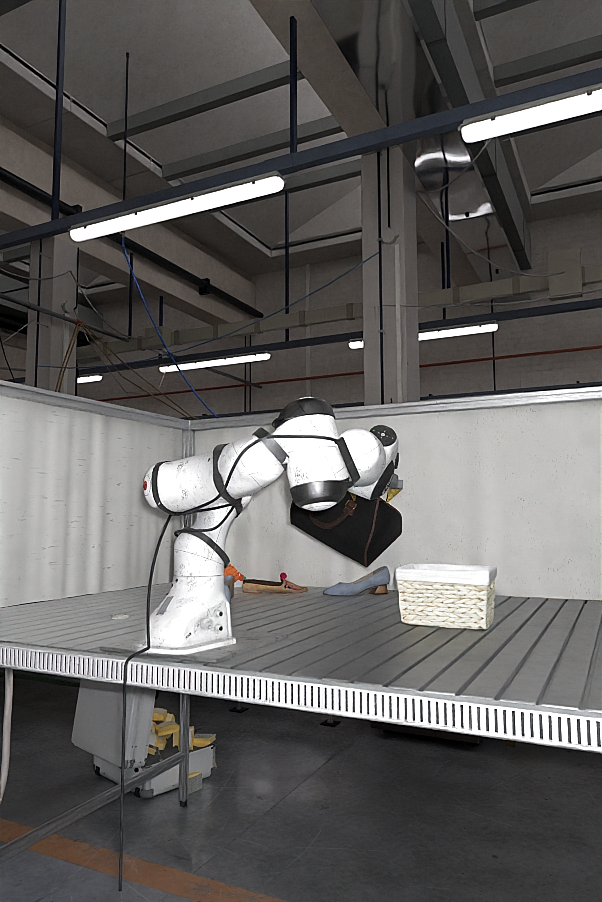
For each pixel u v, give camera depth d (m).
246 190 3.643
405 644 1.398
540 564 2.199
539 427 2.237
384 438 1.576
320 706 1.077
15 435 2.075
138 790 2.770
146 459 2.648
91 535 2.360
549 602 2.064
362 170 5.031
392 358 4.786
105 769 2.968
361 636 1.493
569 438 2.189
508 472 2.266
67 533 2.256
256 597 2.220
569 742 0.911
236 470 1.226
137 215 3.979
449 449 2.369
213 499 1.301
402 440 2.453
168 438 2.778
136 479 2.584
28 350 6.502
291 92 3.590
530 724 0.935
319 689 1.083
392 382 4.770
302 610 1.909
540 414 2.238
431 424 2.406
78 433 2.321
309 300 9.643
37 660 1.368
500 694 1.031
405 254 4.836
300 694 1.095
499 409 2.302
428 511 2.384
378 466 1.290
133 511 2.560
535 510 2.220
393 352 4.787
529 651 1.341
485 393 8.244
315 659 1.255
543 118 2.967
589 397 2.129
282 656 1.283
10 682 2.485
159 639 1.300
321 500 1.192
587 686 1.095
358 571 2.480
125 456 2.530
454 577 1.592
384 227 4.907
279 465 1.221
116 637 1.492
